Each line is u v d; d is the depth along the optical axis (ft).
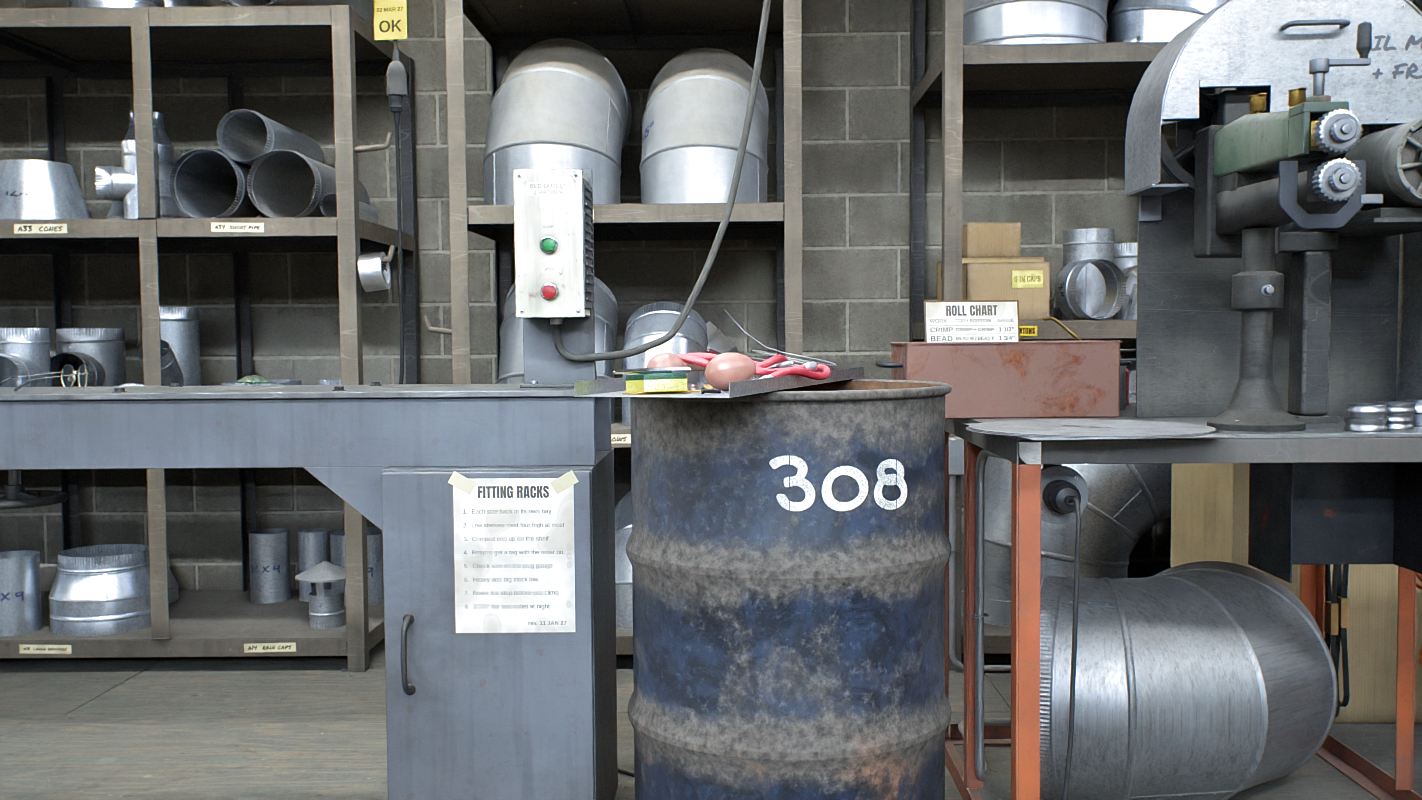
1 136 15.072
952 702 11.462
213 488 15.253
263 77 14.977
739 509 6.947
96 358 14.090
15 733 10.844
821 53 14.835
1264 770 8.622
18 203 12.688
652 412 7.282
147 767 9.941
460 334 12.462
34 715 11.352
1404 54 7.727
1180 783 8.470
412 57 14.929
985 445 8.070
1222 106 7.907
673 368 6.692
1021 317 12.627
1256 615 8.751
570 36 14.684
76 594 12.871
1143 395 8.522
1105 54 12.212
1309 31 7.731
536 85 12.767
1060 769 8.509
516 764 7.918
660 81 13.354
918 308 14.792
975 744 8.857
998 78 13.820
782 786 6.983
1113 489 12.677
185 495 15.265
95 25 12.385
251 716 11.236
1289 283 8.463
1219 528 10.994
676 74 13.155
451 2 12.289
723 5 13.447
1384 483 8.532
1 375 13.310
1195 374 8.507
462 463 8.041
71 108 15.041
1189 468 11.710
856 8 14.801
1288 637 8.761
